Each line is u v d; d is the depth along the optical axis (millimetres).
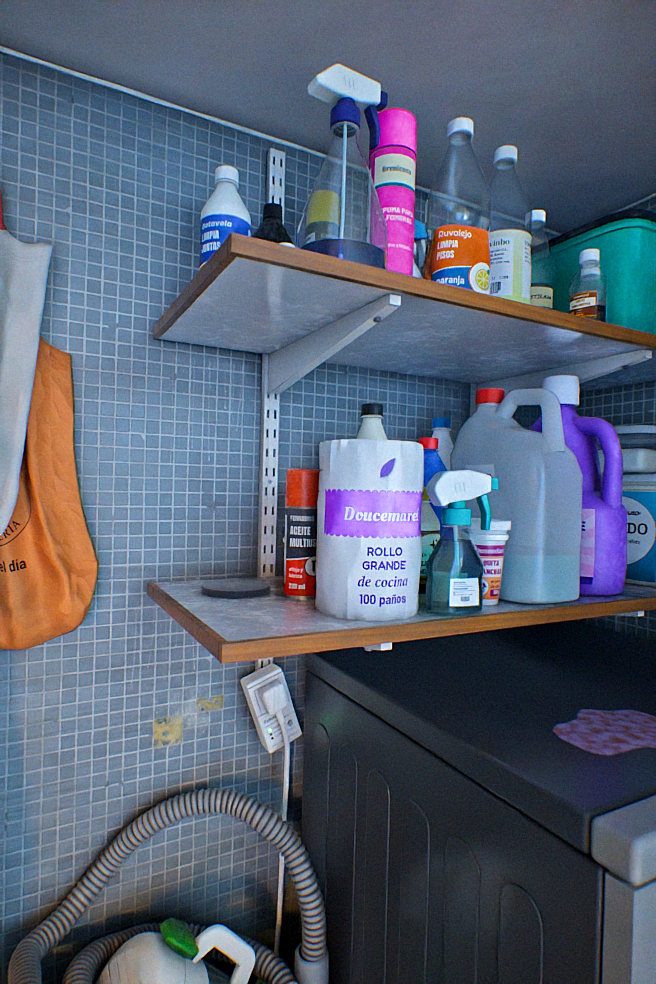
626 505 959
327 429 1008
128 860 863
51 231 798
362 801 756
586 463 871
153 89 838
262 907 968
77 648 824
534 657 893
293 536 756
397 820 686
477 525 735
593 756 559
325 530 666
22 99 778
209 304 683
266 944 972
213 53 765
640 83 801
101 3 690
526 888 511
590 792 491
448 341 824
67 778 821
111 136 832
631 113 864
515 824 523
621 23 700
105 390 835
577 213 1175
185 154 882
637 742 594
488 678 786
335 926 810
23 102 779
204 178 897
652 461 927
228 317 733
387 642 617
